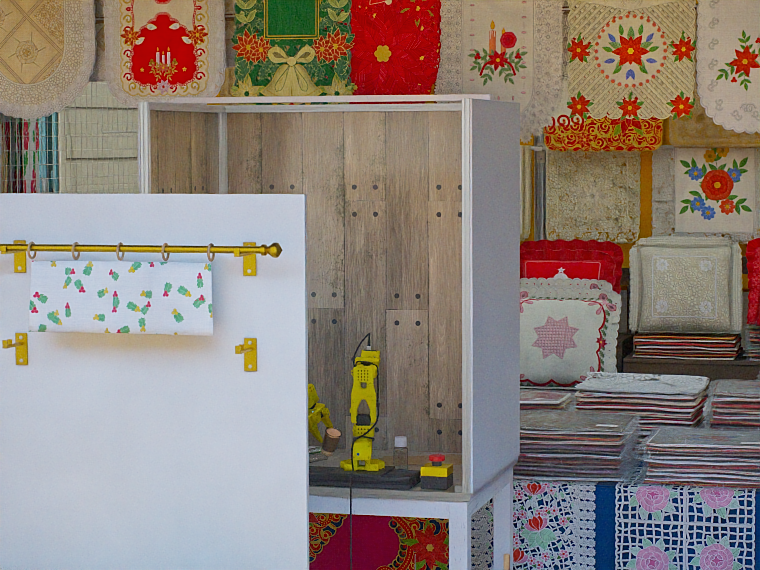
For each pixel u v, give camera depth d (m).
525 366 7.339
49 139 10.708
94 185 10.914
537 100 5.889
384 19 5.981
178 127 5.211
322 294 5.486
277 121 5.485
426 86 5.956
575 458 5.661
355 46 6.012
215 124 5.488
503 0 5.883
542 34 5.856
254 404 4.114
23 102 6.242
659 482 5.577
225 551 4.153
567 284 7.540
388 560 5.750
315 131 5.459
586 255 7.678
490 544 5.667
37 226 4.211
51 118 10.729
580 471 5.624
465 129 4.741
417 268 5.410
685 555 5.526
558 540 5.619
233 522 4.144
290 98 5.099
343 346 5.481
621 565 5.574
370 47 6.000
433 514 4.835
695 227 7.776
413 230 5.406
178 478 4.169
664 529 5.539
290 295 4.077
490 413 4.987
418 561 5.727
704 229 7.769
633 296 7.587
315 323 5.498
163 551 4.189
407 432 5.451
